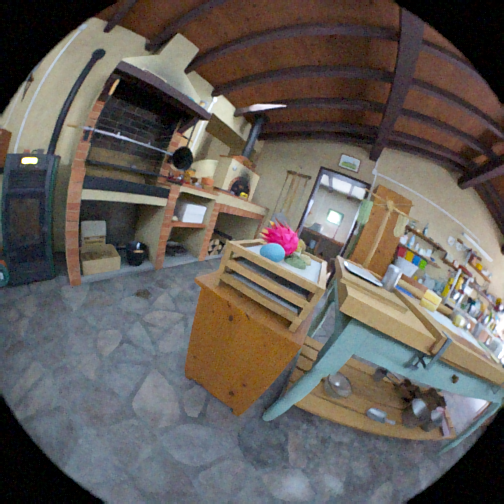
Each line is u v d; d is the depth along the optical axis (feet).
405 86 1.769
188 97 2.889
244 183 8.319
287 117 6.981
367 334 1.181
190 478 0.664
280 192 10.206
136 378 1.783
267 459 1.199
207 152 9.563
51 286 2.000
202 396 2.028
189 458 0.963
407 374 0.965
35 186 1.199
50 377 0.715
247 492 0.611
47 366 0.800
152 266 4.847
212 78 4.310
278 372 1.418
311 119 6.700
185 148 3.966
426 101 2.144
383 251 6.684
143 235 5.105
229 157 6.753
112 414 1.023
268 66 3.563
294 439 1.588
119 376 1.636
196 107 3.268
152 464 0.653
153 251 4.853
